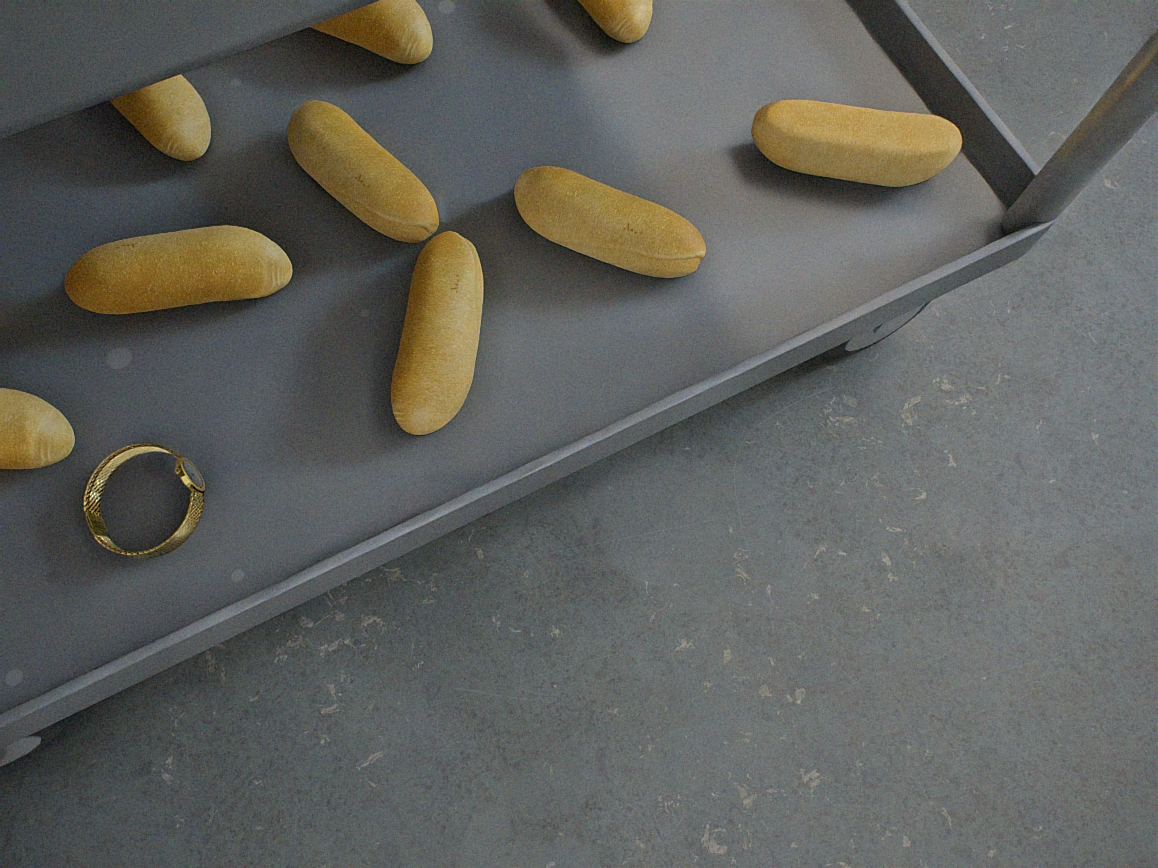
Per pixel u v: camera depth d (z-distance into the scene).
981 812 0.552
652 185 0.534
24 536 0.461
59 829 0.552
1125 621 0.591
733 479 0.627
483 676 0.581
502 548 0.610
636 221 0.483
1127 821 0.550
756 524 0.615
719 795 0.555
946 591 0.599
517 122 0.551
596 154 0.542
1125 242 0.691
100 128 0.550
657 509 0.619
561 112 0.553
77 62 0.139
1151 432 0.637
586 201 0.488
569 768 0.561
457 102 0.556
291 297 0.509
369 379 0.491
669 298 0.508
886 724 0.569
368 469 0.473
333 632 0.591
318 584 0.446
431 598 0.599
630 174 0.537
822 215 0.526
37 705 0.411
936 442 0.635
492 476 0.471
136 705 0.576
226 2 0.141
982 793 0.555
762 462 0.631
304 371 0.493
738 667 0.582
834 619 0.592
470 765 0.562
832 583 0.601
